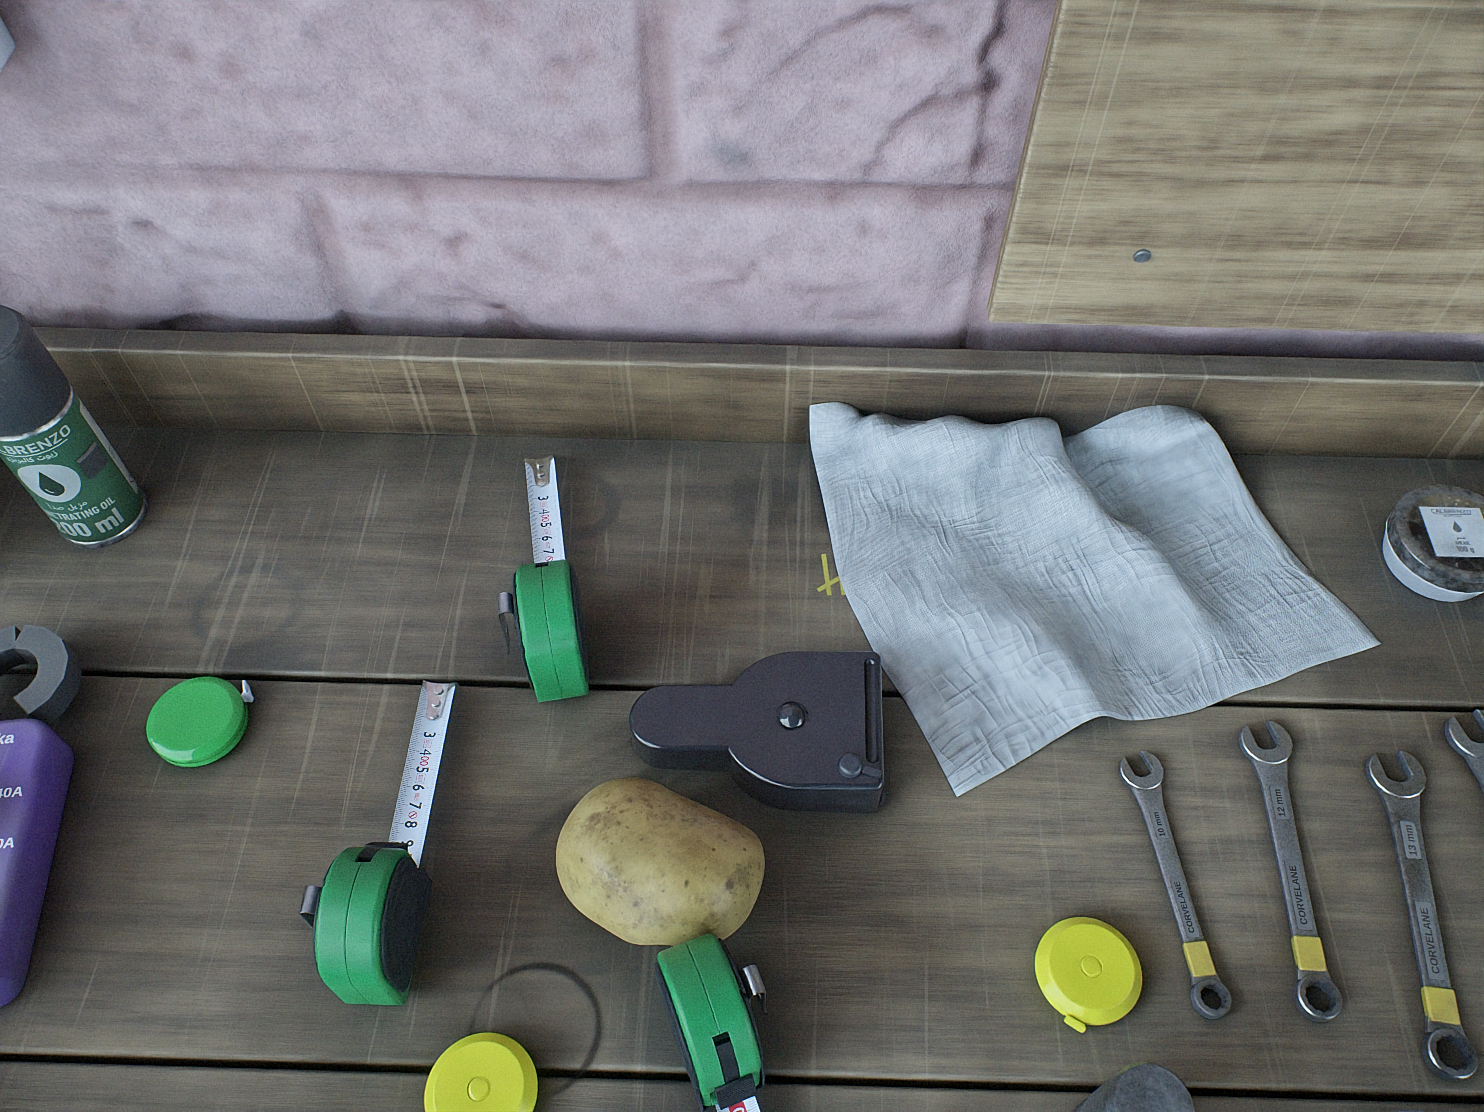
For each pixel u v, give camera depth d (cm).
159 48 58.6
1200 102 53.9
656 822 55.2
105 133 62.6
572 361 70.5
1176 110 54.2
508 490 73.8
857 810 61.7
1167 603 68.0
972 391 71.6
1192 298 63.5
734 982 50.2
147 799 62.2
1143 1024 56.3
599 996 56.8
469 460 75.1
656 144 62.5
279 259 68.7
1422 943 58.0
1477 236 59.6
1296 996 56.6
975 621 67.1
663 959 51.6
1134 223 59.5
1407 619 69.0
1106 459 74.0
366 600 69.2
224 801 62.2
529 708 65.4
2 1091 54.3
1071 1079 54.9
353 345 71.0
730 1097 50.7
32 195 66.4
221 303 71.9
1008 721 65.0
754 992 50.7
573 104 59.8
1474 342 72.3
